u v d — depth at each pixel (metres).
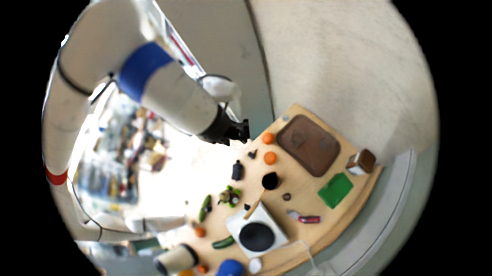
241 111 0.674
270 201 0.374
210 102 0.140
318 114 0.459
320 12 0.116
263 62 0.521
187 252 0.289
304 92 0.445
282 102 0.690
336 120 0.367
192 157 1.778
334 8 0.077
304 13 0.153
